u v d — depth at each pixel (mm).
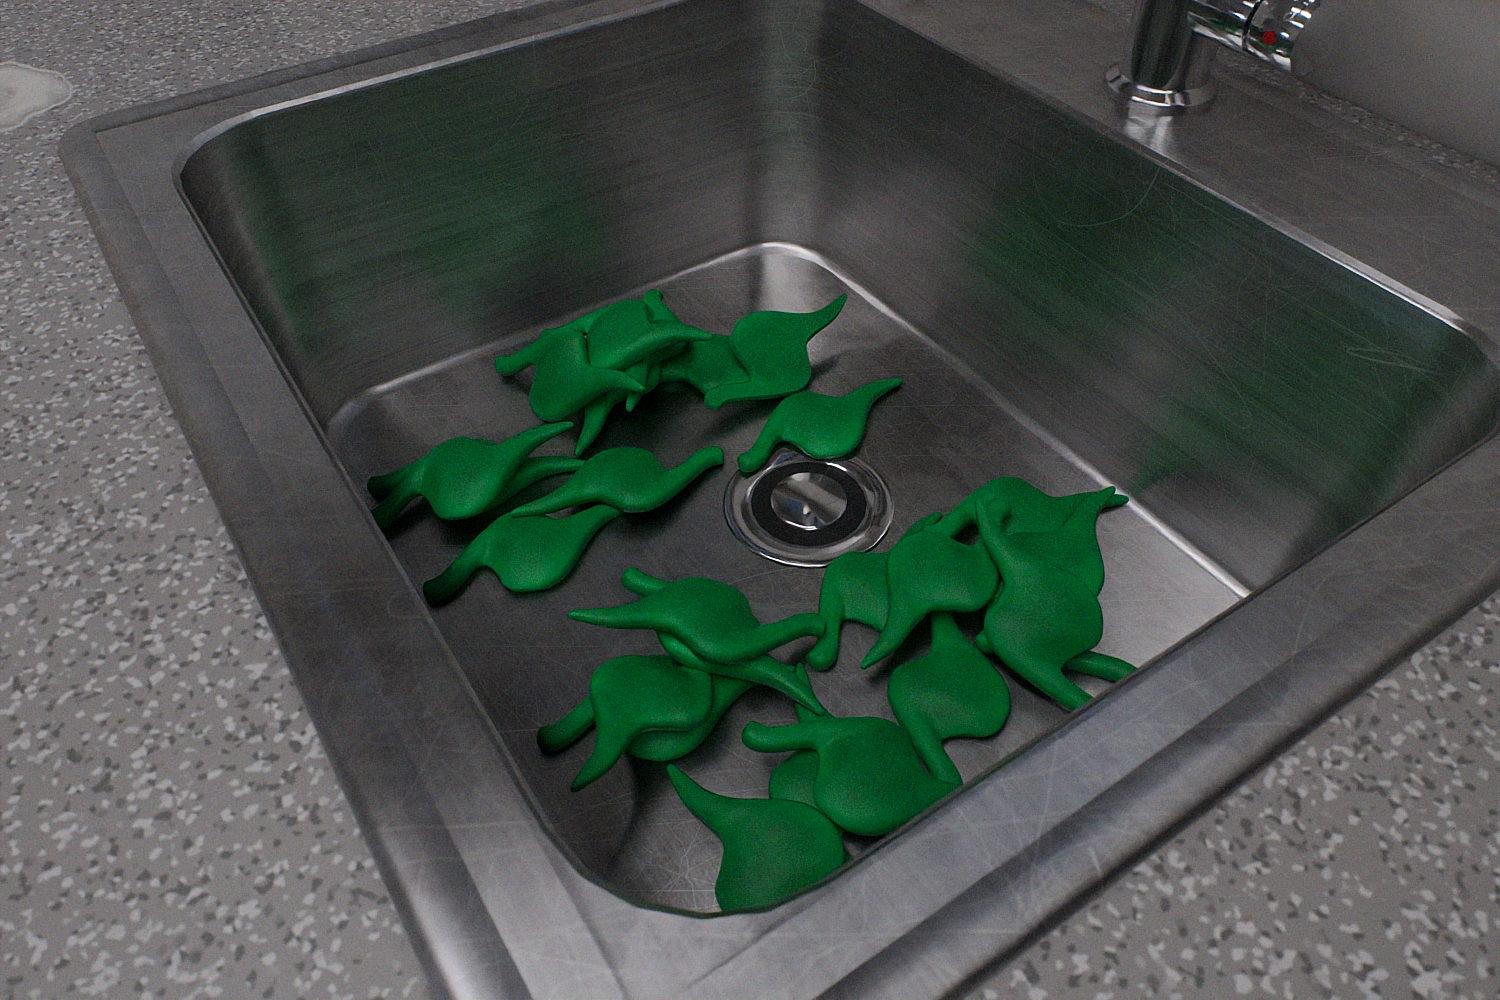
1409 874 257
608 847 443
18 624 312
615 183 655
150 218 456
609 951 244
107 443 364
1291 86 536
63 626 311
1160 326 518
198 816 270
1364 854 261
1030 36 573
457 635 518
